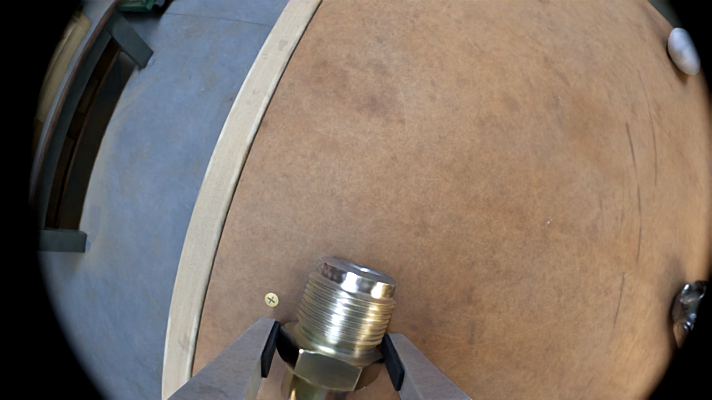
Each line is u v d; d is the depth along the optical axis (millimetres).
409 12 155
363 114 143
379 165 140
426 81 149
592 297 138
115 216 941
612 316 137
